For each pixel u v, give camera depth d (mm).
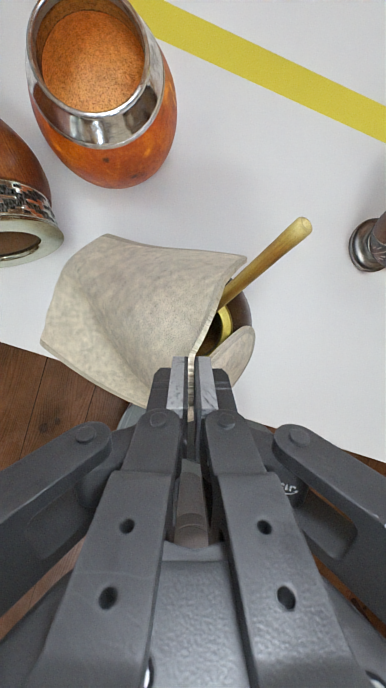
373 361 249
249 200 221
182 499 586
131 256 192
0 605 52
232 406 86
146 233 219
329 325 241
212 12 200
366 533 51
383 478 57
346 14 206
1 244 194
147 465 59
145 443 64
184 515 538
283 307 236
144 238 220
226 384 97
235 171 217
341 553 60
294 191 222
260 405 247
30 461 59
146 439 66
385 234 189
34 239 193
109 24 162
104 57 181
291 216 225
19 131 203
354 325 243
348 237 231
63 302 216
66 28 159
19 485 53
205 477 77
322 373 247
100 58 182
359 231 228
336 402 252
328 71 211
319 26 206
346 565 57
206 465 74
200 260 160
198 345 110
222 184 218
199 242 223
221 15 201
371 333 245
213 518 58
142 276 162
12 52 195
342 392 251
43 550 60
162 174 214
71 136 152
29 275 218
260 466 59
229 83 208
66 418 955
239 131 213
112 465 64
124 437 73
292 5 203
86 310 220
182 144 212
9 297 219
